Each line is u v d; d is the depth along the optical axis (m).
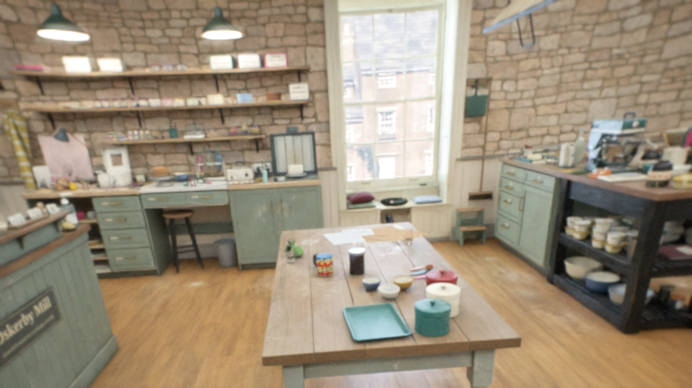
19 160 4.968
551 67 5.092
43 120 5.001
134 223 4.764
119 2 4.652
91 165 5.187
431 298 1.790
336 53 4.836
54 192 4.648
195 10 4.701
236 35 4.349
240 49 4.839
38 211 2.612
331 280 2.258
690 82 5.257
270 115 5.088
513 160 4.729
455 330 1.692
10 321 2.327
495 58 5.016
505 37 4.947
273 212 4.791
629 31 5.031
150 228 4.852
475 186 5.460
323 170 5.253
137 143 5.119
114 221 4.747
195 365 3.191
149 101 4.971
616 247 3.446
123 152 4.937
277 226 4.850
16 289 2.409
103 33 4.736
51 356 2.658
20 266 2.405
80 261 3.053
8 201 5.236
